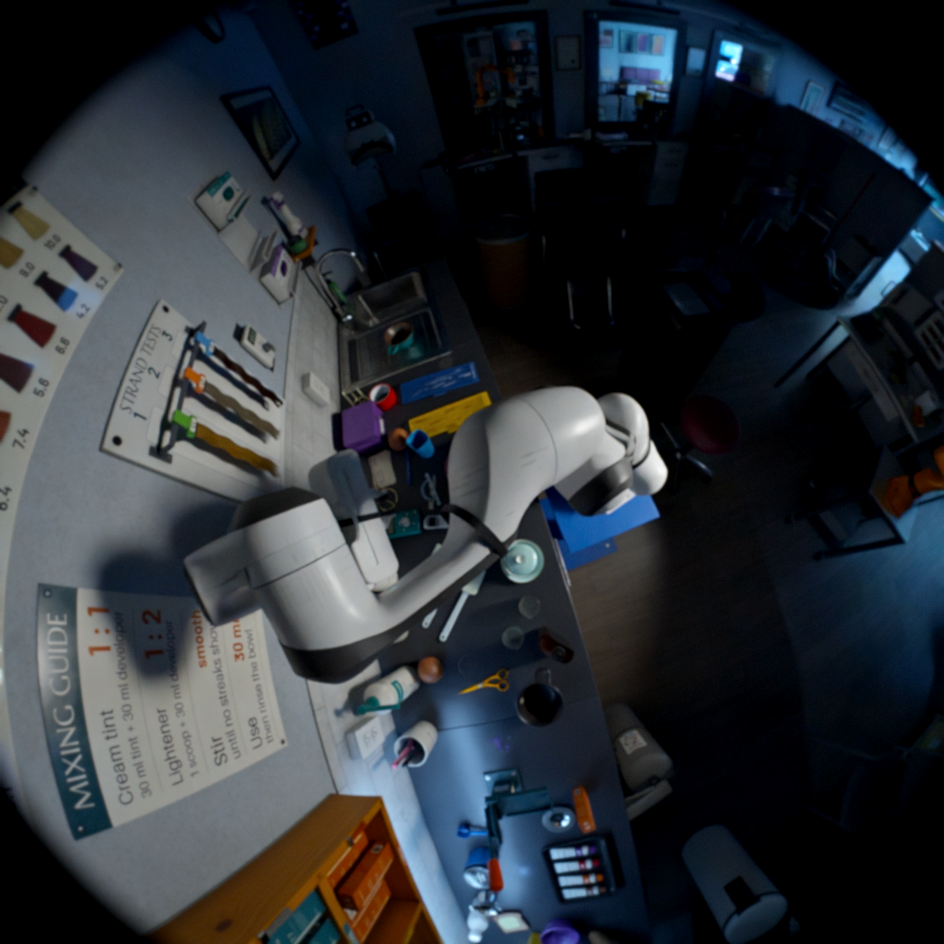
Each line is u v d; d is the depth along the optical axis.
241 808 0.286
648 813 1.173
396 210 2.030
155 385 0.382
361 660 0.224
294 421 0.844
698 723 1.295
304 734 0.496
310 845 0.294
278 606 0.209
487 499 0.278
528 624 0.840
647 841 1.102
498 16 0.859
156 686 0.269
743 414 1.750
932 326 0.584
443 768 0.749
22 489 0.160
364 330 1.309
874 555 1.235
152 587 0.324
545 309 2.294
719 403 1.292
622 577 1.646
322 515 0.245
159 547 0.356
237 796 0.294
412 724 0.806
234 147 0.610
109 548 0.271
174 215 0.411
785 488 1.552
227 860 0.208
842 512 1.151
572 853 0.572
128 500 0.318
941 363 0.601
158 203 0.357
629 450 0.468
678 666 1.430
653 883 0.965
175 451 0.413
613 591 1.634
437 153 1.987
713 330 1.151
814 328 1.794
